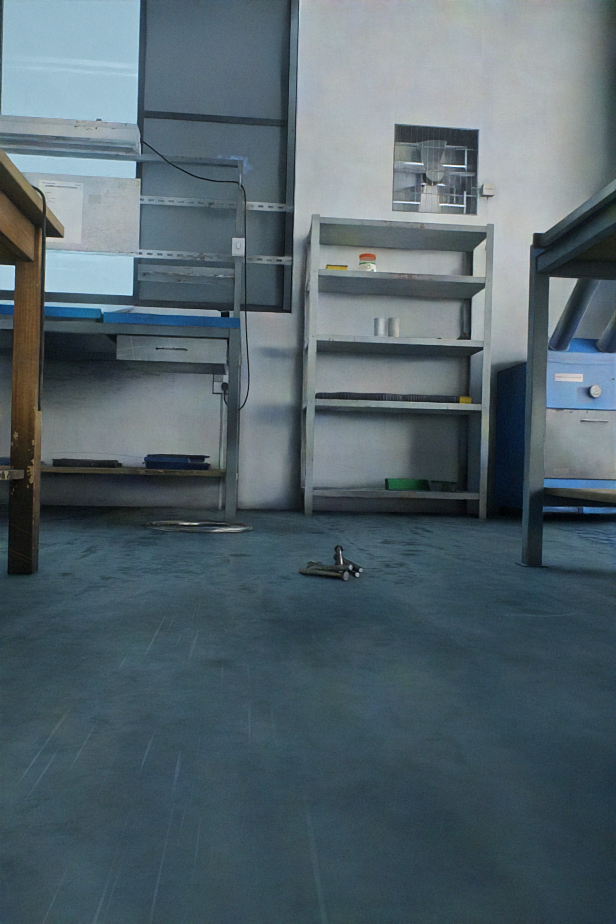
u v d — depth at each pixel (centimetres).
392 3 376.2
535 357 184.3
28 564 152.4
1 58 374.5
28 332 152.1
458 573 169.9
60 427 363.2
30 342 152.1
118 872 44.3
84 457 364.3
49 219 148.2
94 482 364.8
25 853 46.2
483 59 380.7
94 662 89.1
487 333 344.5
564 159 384.9
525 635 109.3
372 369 376.7
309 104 372.9
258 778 57.9
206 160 362.6
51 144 328.3
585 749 65.7
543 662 94.5
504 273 382.5
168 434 367.9
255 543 219.6
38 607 120.1
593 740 67.9
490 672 89.3
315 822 51.1
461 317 380.6
